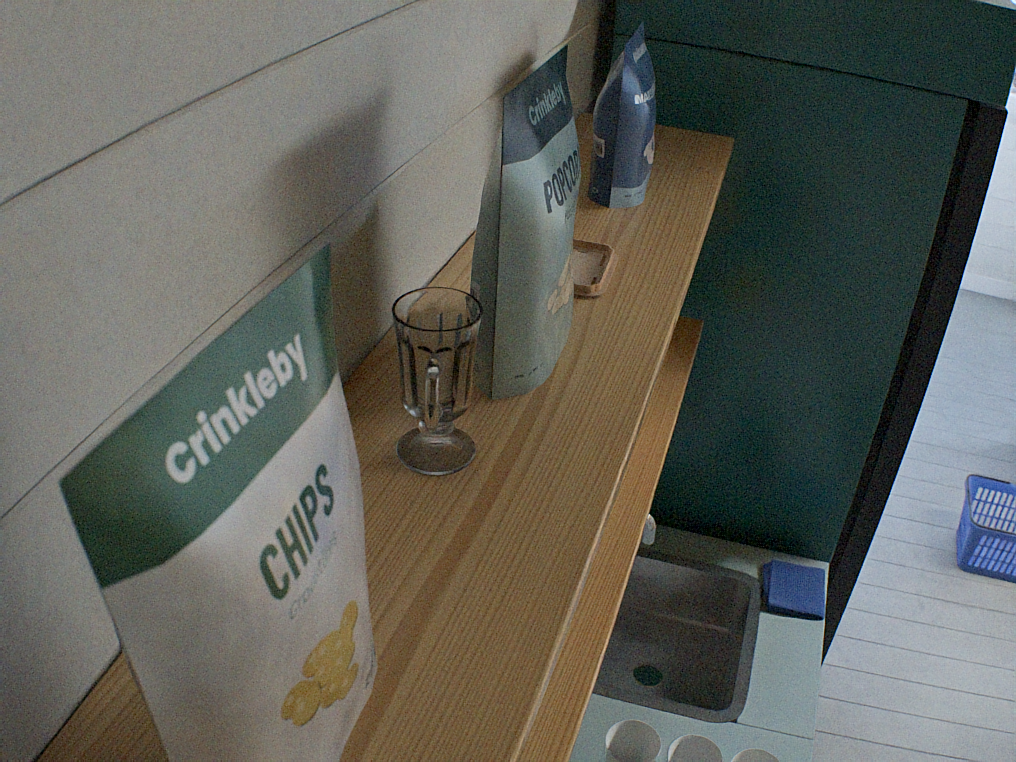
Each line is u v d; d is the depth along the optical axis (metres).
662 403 1.324
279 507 0.358
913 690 2.535
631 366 0.803
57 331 0.412
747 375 1.622
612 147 1.054
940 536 3.118
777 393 1.621
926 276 1.437
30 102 0.358
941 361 4.151
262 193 0.572
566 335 0.816
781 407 1.633
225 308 0.560
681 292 0.924
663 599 1.751
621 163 1.065
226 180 0.528
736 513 1.784
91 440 0.455
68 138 0.388
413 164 0.808
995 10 1.180
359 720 0.485
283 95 0.567
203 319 0.538
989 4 1.180
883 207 1.391
